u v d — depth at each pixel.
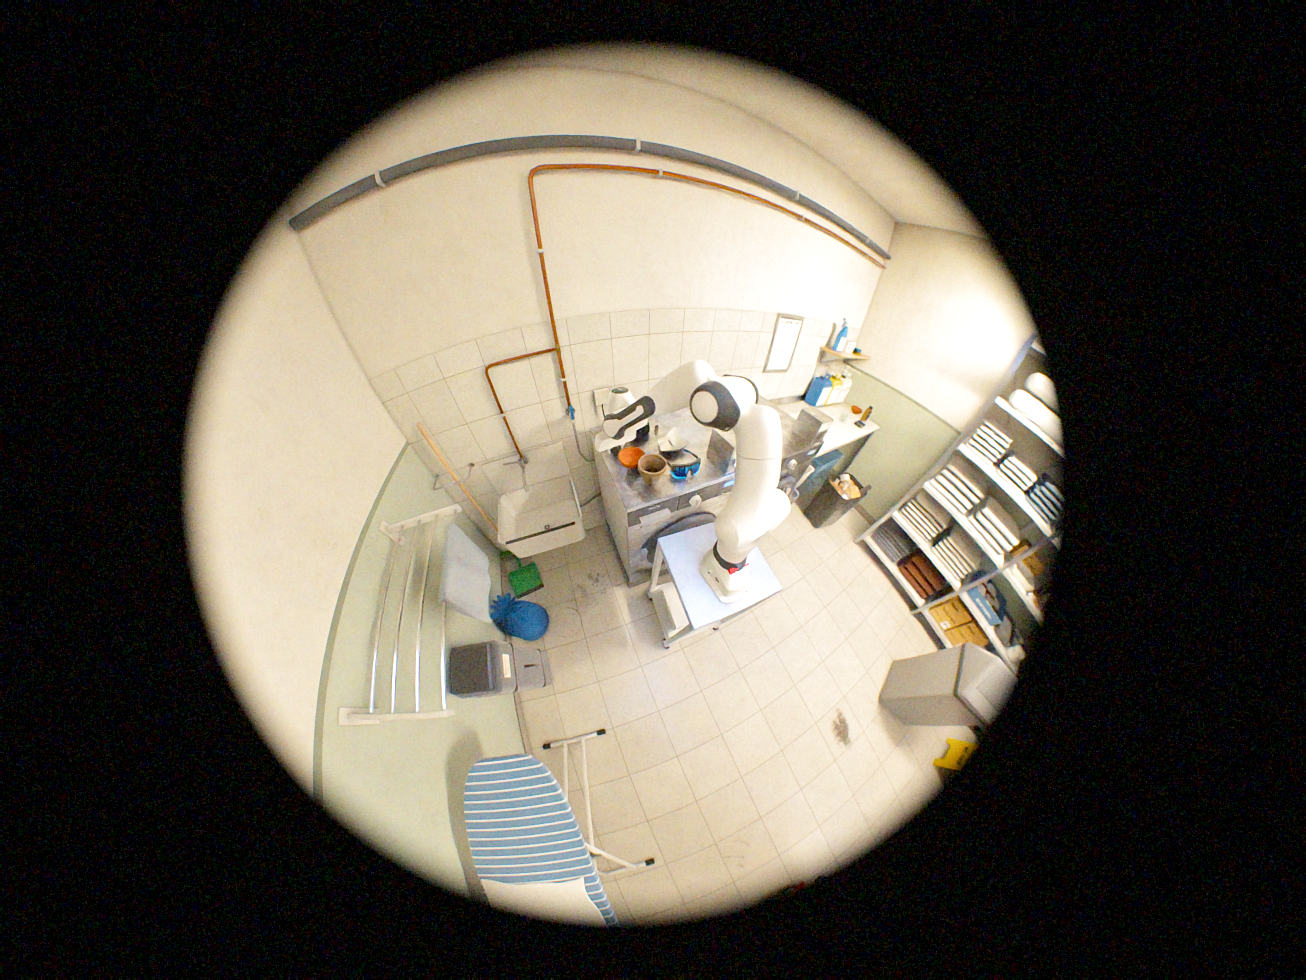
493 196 0.449
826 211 0.630
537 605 1.426
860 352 1.357
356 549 0.513
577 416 1.222
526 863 0.205
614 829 0.598
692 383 0.526
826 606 1.369
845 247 0.831
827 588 1.462
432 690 0.579
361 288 0.455
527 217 0.540
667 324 1.011
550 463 1.365
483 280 0.644
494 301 0.714
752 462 0.474
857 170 0.407
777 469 0.470
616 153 0.438
